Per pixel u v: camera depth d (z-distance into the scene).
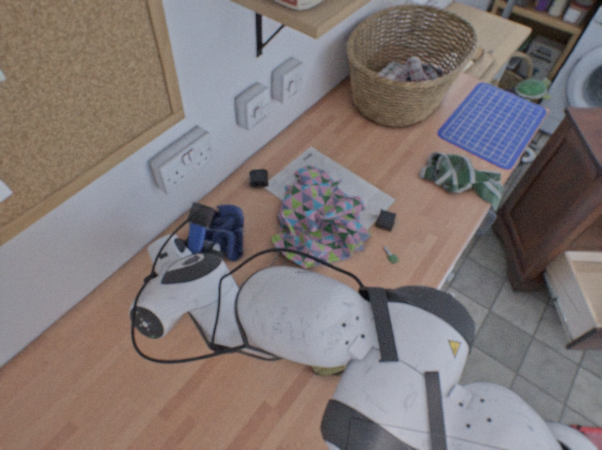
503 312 1.969
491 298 2.010
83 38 0.619
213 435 0.798
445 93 1.329
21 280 0.784
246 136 1.154
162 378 0.855
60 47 0.598
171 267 0.745
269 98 1.067
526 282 1.956
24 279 0.788
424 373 0.422
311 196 1.095
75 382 0.844
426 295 0.470
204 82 0.905
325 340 0.437
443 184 1.193
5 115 0.586
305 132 1.296
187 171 0.951
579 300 1.702
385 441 0.397
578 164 1.646
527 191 1.981
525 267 1.967
